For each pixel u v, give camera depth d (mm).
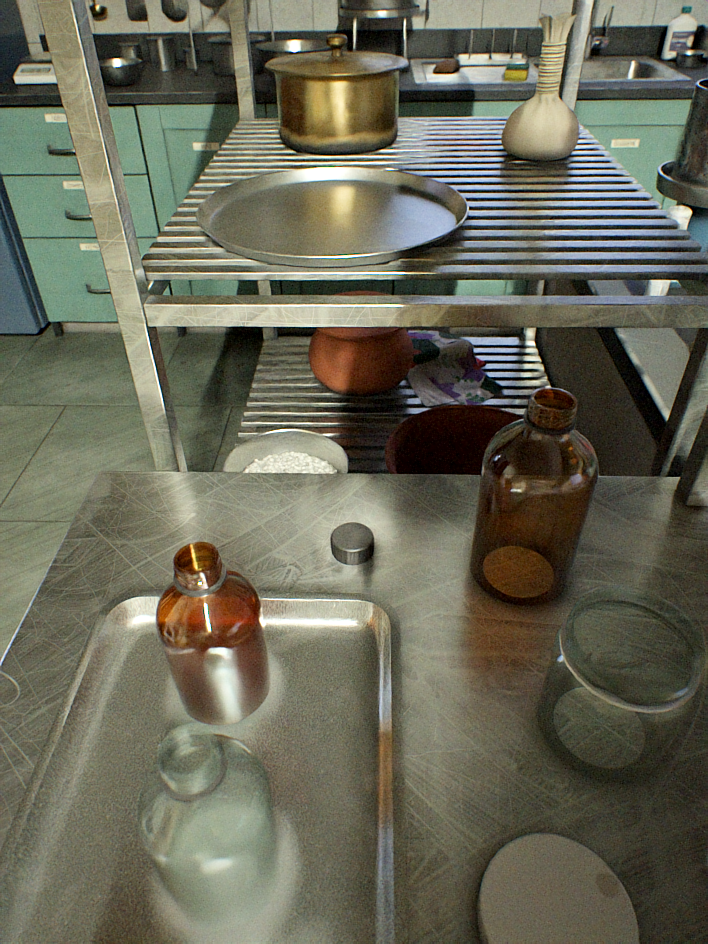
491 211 728
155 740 420
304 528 566
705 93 926
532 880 342
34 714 436
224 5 2424
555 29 799
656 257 623
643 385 801
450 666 459
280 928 340
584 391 1028
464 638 477
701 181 971
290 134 916
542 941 322
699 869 359
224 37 2319
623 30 2414
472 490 601
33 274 2539
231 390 2319
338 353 1101
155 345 616
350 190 786
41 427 2167
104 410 2237
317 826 378
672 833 374
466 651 469
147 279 618
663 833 374
